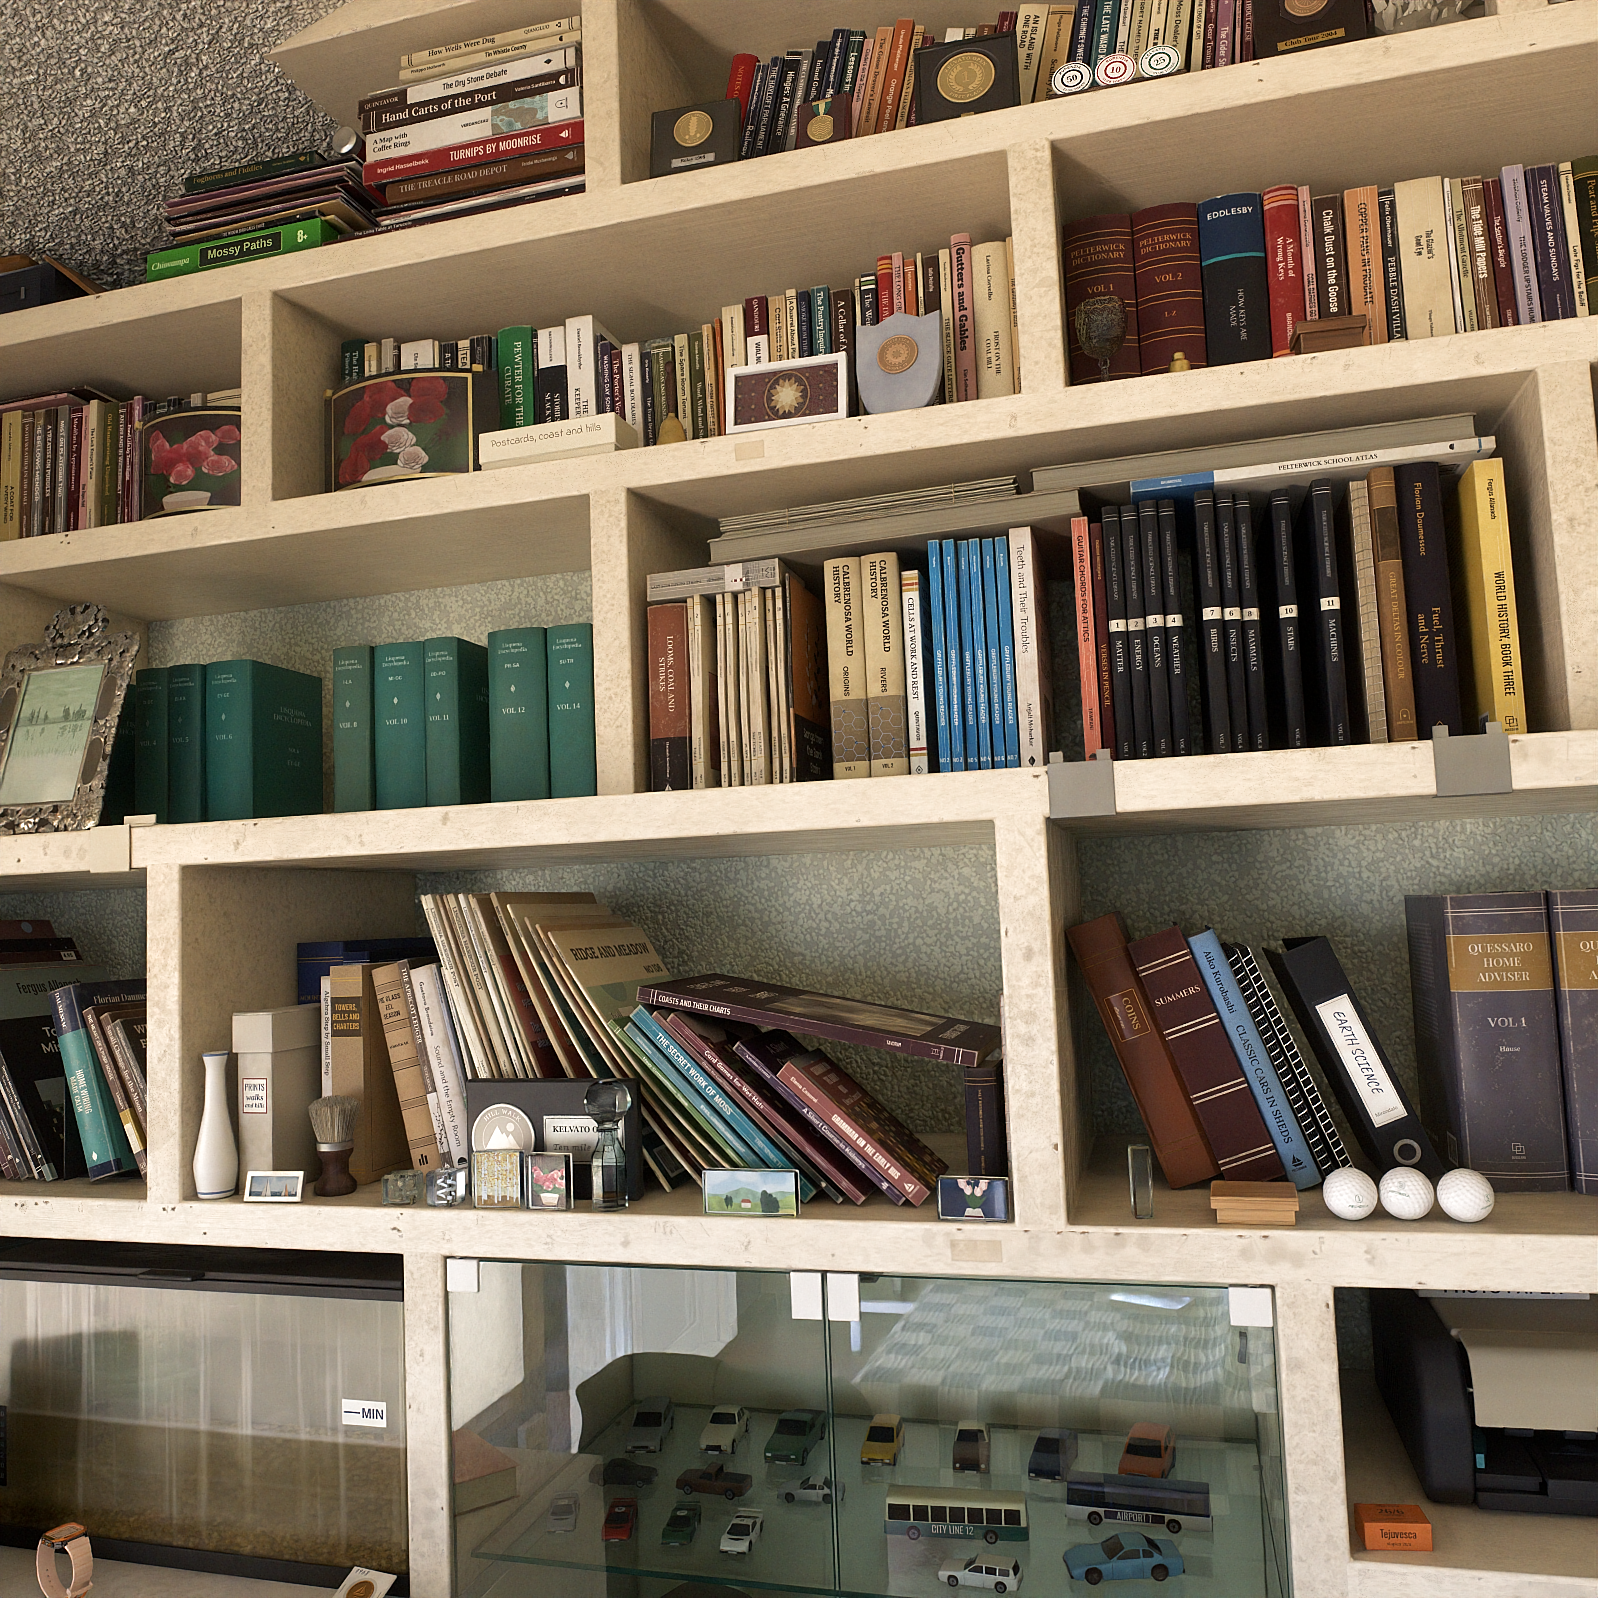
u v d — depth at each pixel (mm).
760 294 1668
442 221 1585
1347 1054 1202
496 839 1286
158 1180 1365
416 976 1410
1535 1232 1023
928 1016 1438
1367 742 1265
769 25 1622
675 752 1431
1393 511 1237
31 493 1810
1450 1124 1225
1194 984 1234
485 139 1583
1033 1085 1129
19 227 1761
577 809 1265
